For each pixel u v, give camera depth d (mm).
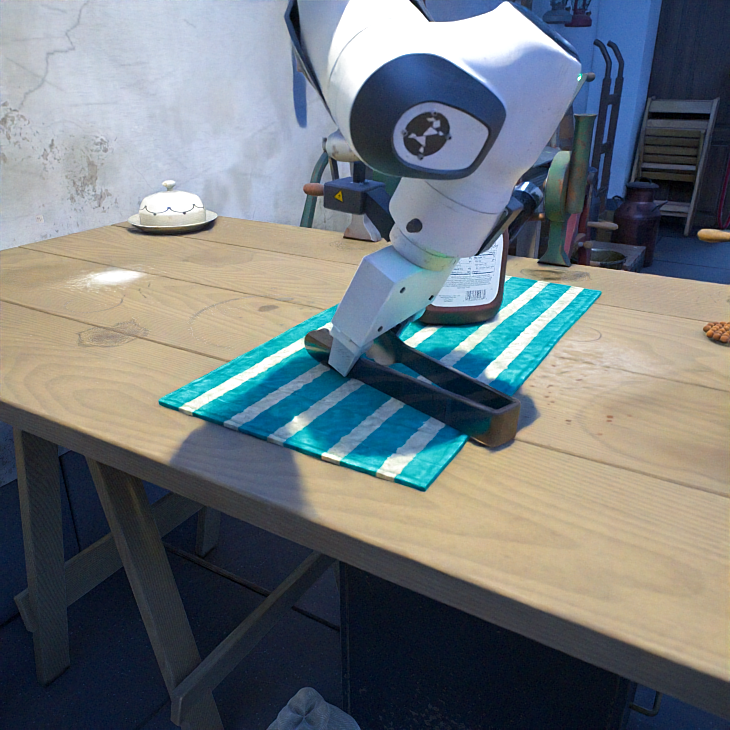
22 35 1159
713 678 349
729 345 752
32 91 1195
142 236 1240
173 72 1454
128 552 901
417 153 454
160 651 952
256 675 1260
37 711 1191
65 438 601
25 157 1209
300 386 649
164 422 593
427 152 455
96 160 1336
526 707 908
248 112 1681
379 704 1072
